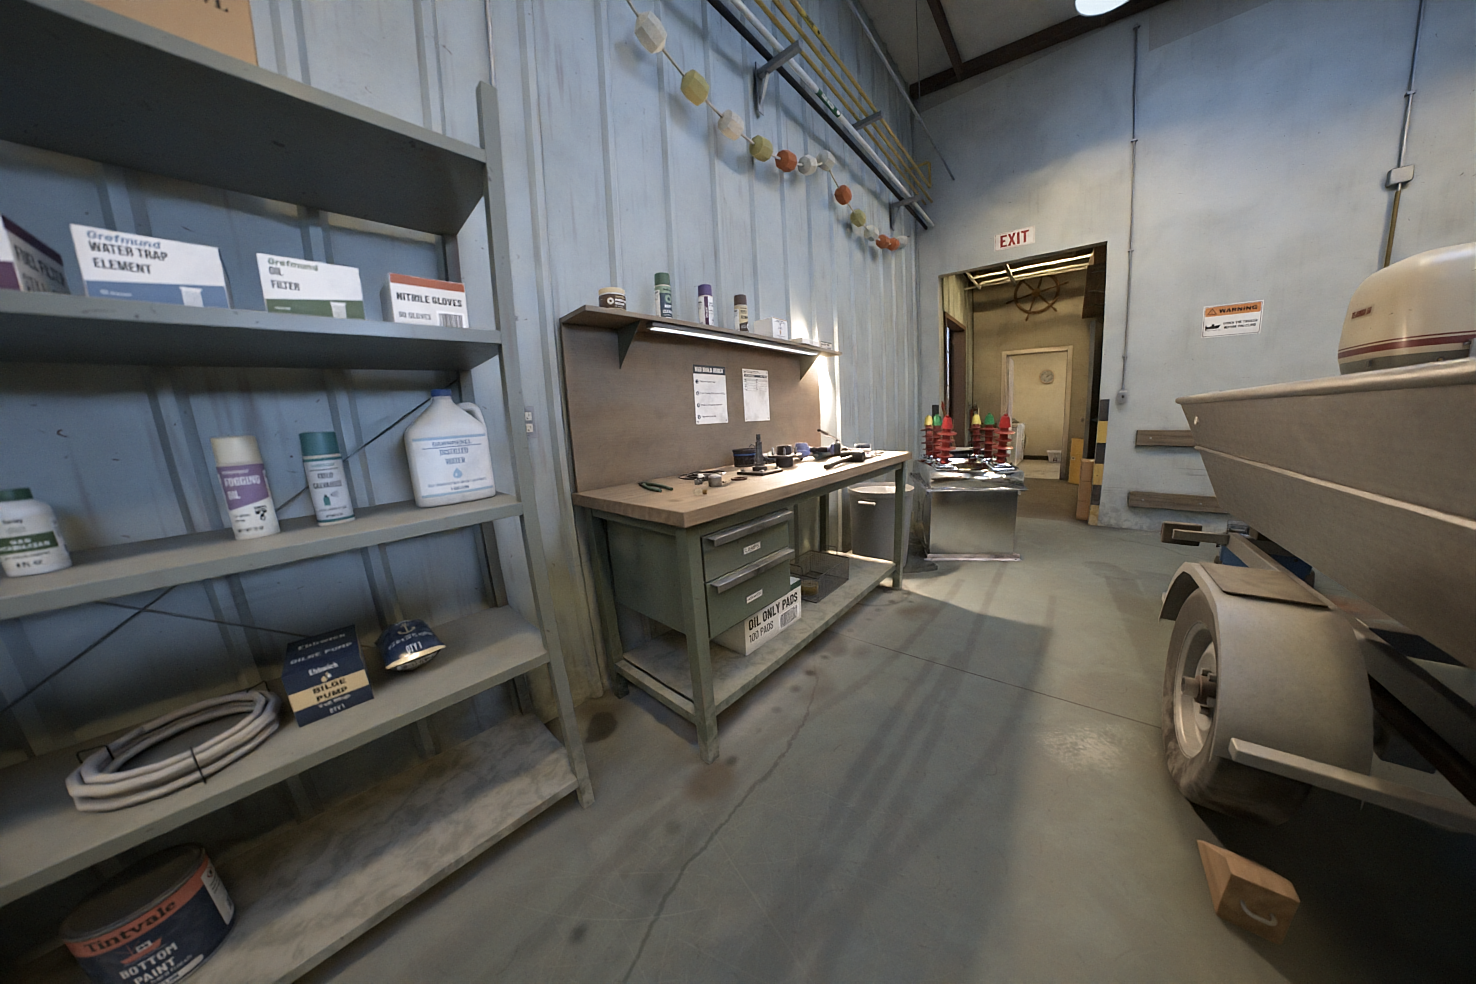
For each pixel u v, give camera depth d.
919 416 4.478
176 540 0.688
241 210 0.780
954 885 0.844
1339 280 2.313
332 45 0.850
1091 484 3.647
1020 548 3.095
